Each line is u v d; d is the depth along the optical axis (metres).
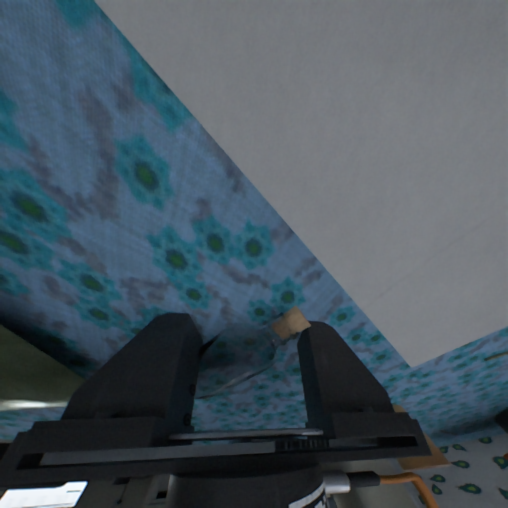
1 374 0.092
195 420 0.232
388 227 0.074
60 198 0.059
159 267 0.079
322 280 0.090
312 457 0.063
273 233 0.072
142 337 0.076
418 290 0.100
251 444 0.063
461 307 0.113
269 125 0.051
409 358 0.155
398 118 0.052
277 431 0.071
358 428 0.064
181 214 0.065
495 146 0.058
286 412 0.237
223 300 0.095
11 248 0.069
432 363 0.166
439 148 0.057
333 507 0.303
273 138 0.053
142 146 0.052
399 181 0.063
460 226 0.076
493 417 0.360
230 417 0.234
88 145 0.051
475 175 0.063
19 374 0.095
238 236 0.072
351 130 0.053
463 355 0.159
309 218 0.069
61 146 0.051
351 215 0.069
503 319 0.125
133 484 1.513
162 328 0.080
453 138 0.056
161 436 0.060
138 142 0.051
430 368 0.174
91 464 0.057
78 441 0.050
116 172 0.055
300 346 0.108
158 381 0.068
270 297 0.095
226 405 0.203
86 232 0.067
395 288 0.097
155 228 0.067
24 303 0.087
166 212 0.064
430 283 0.097
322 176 0.060
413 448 0.069
